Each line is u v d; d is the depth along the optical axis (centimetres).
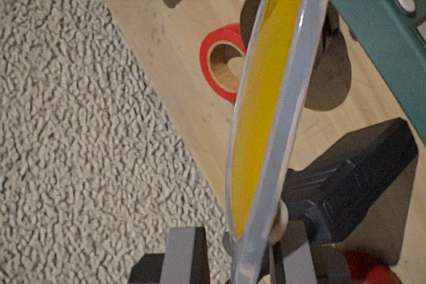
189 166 60.6
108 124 56.3
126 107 58.0
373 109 40.6
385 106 39.8
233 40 43.9
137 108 58.8
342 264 10.5
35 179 50.2
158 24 51.3
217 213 61.0
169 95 54.3
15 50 52.4
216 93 47.4
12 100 50.9
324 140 44.7
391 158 36.6
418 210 41.4
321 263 10.6
